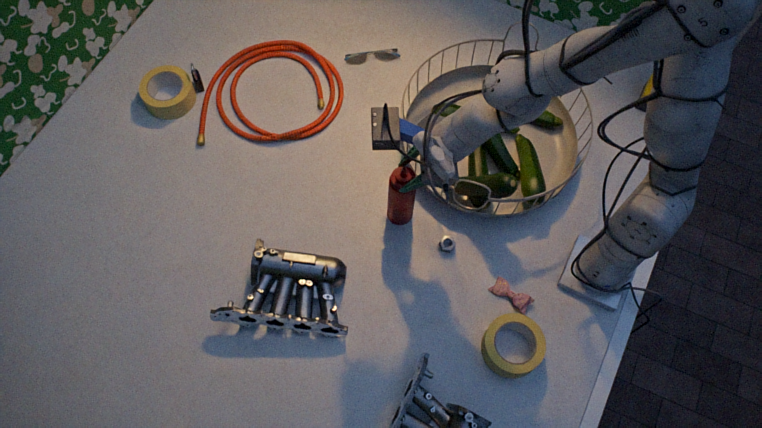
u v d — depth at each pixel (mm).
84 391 1204
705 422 1897
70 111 1465
